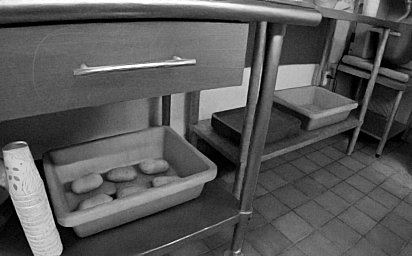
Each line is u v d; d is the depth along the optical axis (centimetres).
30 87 36.9
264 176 152.0
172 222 82.0
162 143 113.5
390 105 198.2
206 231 81.5
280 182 147.6
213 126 138.6
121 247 71.3
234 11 47.3
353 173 159.1
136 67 40.6
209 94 149.9
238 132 123.0
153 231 77.9
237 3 47.3
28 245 67.2
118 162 104.5
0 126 97.7
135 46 43.4
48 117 107.6
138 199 72.8
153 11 39.8
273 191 140.1
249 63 156.2
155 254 73.2
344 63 196.1
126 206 71.4
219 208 89.3
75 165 94.7
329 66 202.5
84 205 77.8
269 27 63.2
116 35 41.0
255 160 78.8
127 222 79.6
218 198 94.0
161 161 103.0
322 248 105.9
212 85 55.4
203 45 50.4
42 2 31.0
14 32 32.8
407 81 161.7
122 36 41.6
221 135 134.9
